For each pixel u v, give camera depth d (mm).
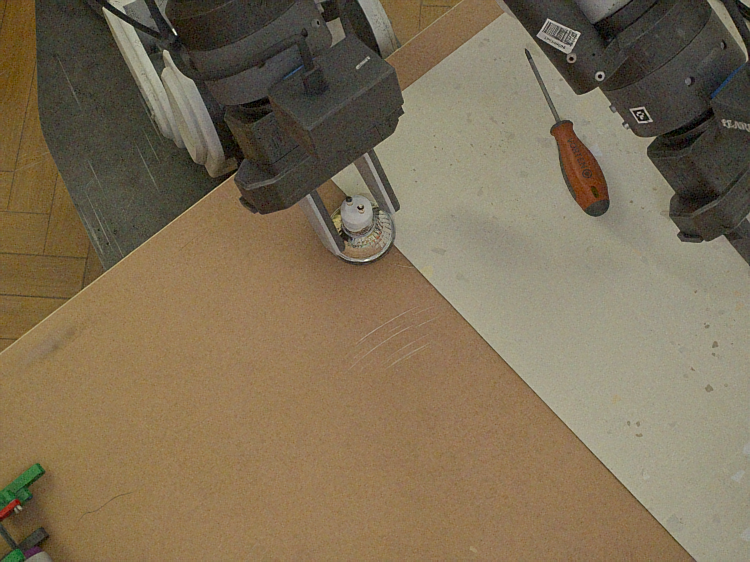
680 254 932
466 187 953
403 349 909
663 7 796
